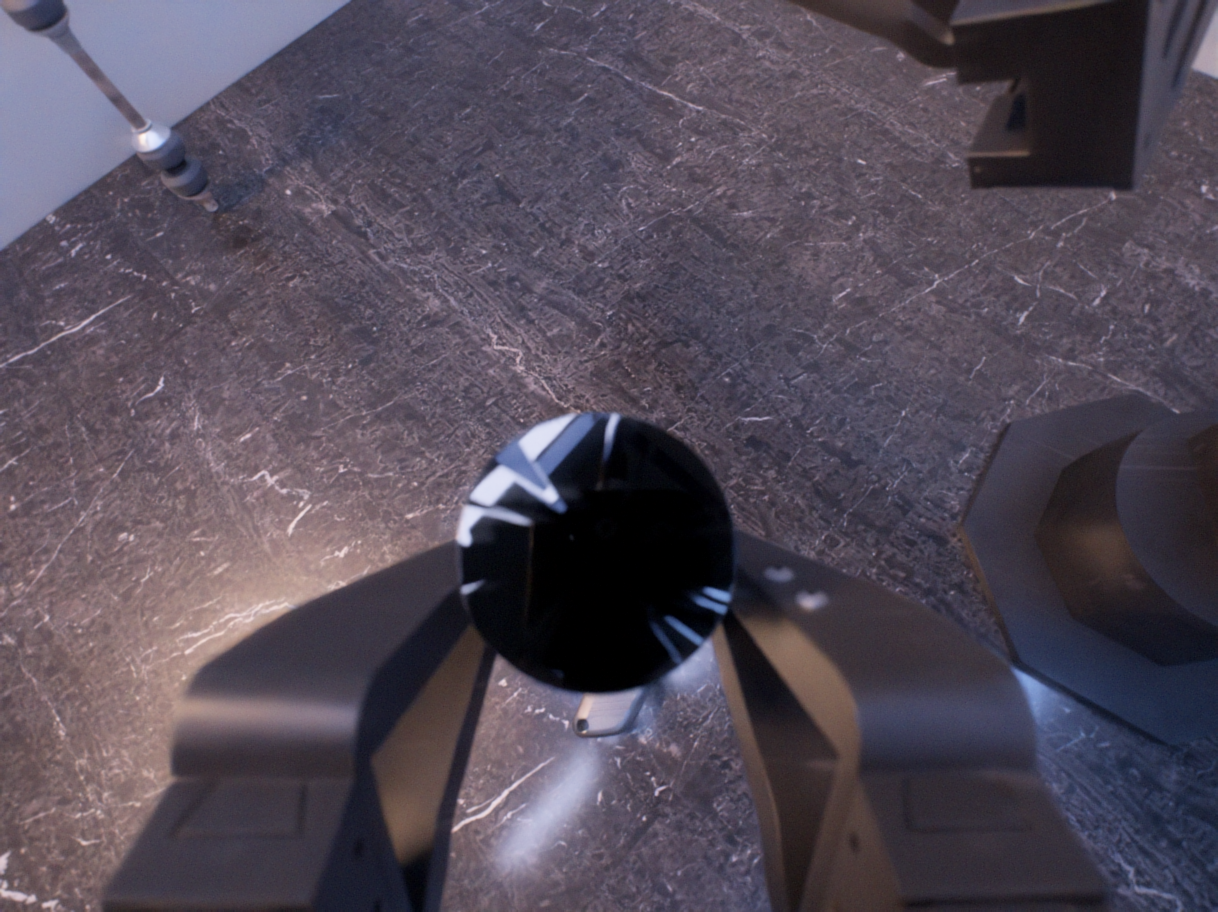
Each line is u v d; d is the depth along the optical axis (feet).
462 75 2.023
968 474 1.436
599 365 1.607
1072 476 1.318
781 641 0.295
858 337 1.582
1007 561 1.332
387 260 1.777
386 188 1.874
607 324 1.649
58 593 1.495
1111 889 1.140
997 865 0.199
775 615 0.301
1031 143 0.352
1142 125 0.324
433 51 2.074
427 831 0.313
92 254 1.870
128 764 1.345
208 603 1.460
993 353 1.539
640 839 1.227
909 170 1.756
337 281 1.764
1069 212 1.669
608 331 1.641
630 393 1.572
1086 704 1.252
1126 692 1.226
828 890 0.255
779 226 1.720
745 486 1.465
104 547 1.529
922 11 0.494
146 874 0.196
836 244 1.686
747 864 1.198
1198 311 1.539
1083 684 1.237
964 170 1.743
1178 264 1.590
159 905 0.190
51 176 1.886
